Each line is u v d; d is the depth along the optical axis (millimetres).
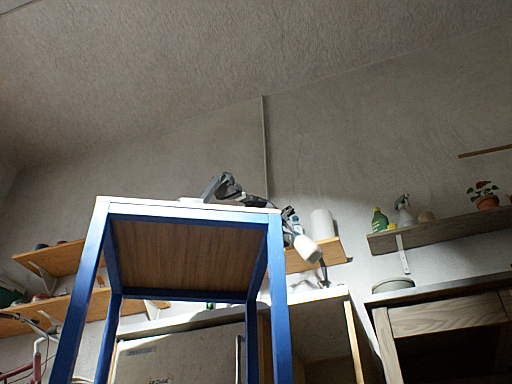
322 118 2911
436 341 1697
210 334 1564
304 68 3090
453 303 1378
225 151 3050
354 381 1870
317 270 2250
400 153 2513
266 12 2774
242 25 2837
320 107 2983
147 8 2738
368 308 1463
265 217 1160
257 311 1545
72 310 929
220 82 3172
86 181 3406
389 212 2306
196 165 3065
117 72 3085
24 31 2840
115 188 3230
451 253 2059
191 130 3332
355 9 2768
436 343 1712
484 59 2723
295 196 2593
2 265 3148
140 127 3480
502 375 1701
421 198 2290
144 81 3149
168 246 1282
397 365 1316
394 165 2476
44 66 3038
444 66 2809
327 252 2134
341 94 2988
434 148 2453
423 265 2072
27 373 2500
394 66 2971
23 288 2819
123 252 1303
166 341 1610
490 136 2373
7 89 3184
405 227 2025
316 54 3008
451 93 2650
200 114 3390
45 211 3356
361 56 3024
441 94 2673
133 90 3204
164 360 1566
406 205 2296
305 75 3134
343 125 2802
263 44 2943
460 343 1717
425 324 1370
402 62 2968
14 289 2737
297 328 1664
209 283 1456
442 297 1401
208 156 3079
